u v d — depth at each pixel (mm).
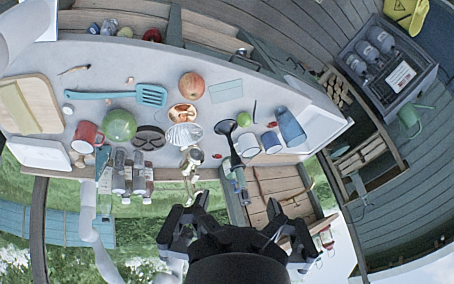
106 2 567
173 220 136
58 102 303
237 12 990
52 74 235
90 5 527
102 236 4940
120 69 323
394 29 841
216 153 803
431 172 827
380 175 1348
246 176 1021
